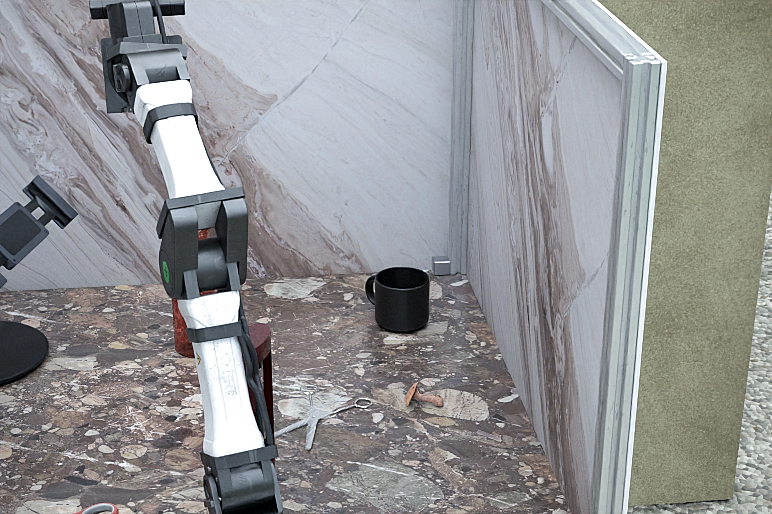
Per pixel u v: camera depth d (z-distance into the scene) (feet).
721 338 9.748
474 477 6.238
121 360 7.248
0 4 7.350
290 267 8.188
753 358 12.395
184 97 5.449
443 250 8.271
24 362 7.141
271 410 6.137
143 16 5.653
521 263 6.723
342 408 6.774
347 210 8.087
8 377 6.995
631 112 4.550
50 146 7.700
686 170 9.181
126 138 7.738
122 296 7.958
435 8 7.664
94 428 6.619
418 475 6.252
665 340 9.694
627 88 4.548
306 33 7.627
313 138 7.880
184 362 7.229
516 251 6.822
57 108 7.618
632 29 8.732
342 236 8.150
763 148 9.190
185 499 6.072
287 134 7.850
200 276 5.304
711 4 8.734
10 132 7.639
